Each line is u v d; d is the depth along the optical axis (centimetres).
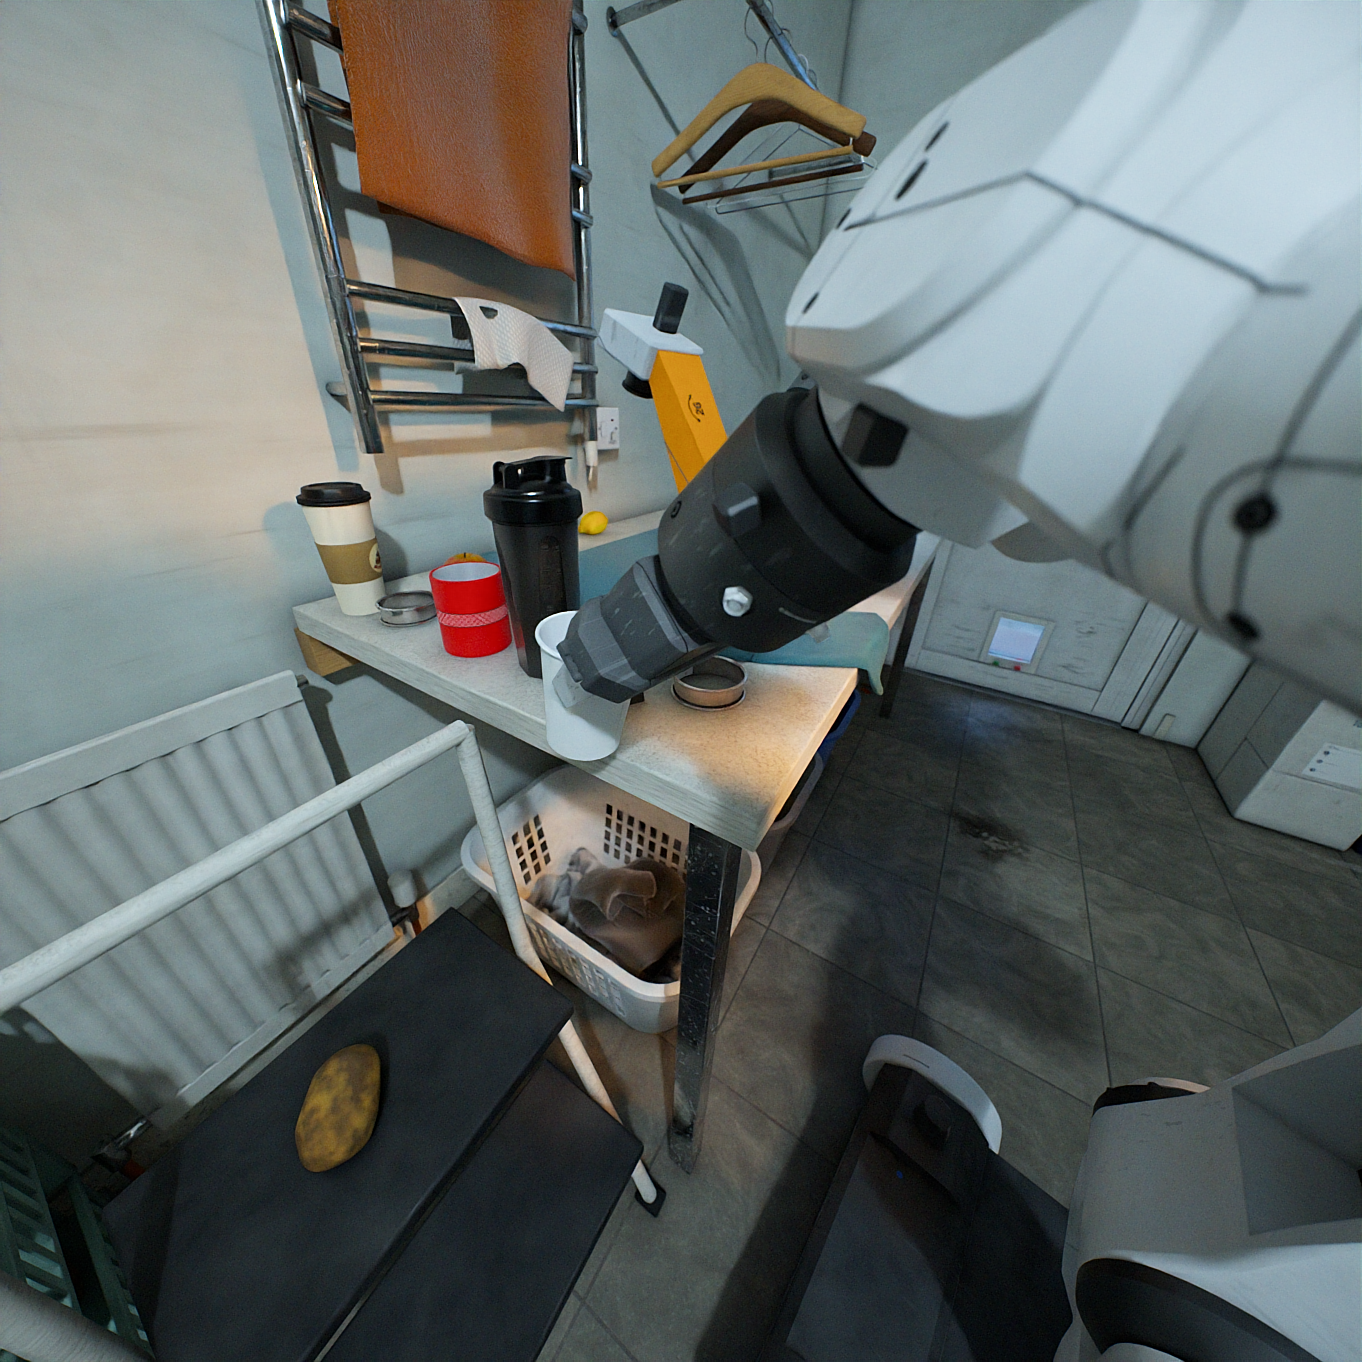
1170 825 149.5
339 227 63.6
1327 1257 21.8
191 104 50.1
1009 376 7.6
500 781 119.7
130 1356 33.4
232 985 72.3
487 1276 53.1
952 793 159.3
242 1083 83.7
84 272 47.6
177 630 61.3
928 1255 58.7
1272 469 5.6
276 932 75.8
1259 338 5.8
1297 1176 26.9
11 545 48.5
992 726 194.4
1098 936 116.6
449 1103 48.3
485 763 113.7
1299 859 139.1
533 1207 57.9
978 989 105.0
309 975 82.1
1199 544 6.6
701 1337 64.2
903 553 18.1
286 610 71.0
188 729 59.2
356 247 65.8
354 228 65.0
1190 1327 25.7
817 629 21.4
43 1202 51.8
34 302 45.6
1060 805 155.9
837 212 180.1
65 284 46.8
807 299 13.5
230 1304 36.9
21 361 45.9
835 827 144.8
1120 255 6.5
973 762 173.9
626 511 132.2
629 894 104.0
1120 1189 31.8
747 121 97.7
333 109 52.8
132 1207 41.1
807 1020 98.7
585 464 114.2
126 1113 70.7
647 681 25.4
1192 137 6.0
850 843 139.6
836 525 16.2
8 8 40.0
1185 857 138.6
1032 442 7.7
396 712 90.7
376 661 61.0
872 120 165.4
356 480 74.1
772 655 59.1
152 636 59.5
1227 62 5.9
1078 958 111.7
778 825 108.9
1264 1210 25.5
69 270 46.8
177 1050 67.8
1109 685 194.9
